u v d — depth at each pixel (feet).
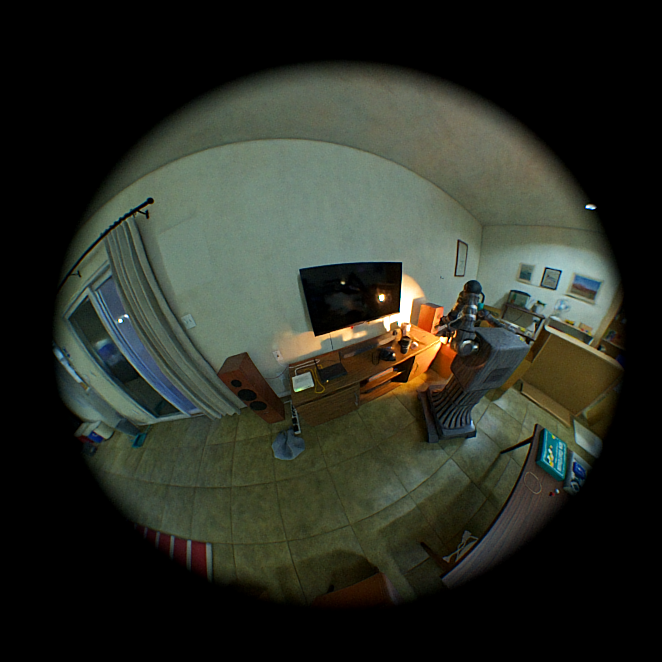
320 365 3.486
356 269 2.932
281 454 2.387
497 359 1.167
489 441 1.652
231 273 2.165
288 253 2.486
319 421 3.065
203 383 2.607
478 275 6.425
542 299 2.647
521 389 2.241
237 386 2.314
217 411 3.230
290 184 1.644
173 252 1.277
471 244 4.766
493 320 1.760
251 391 2.520
